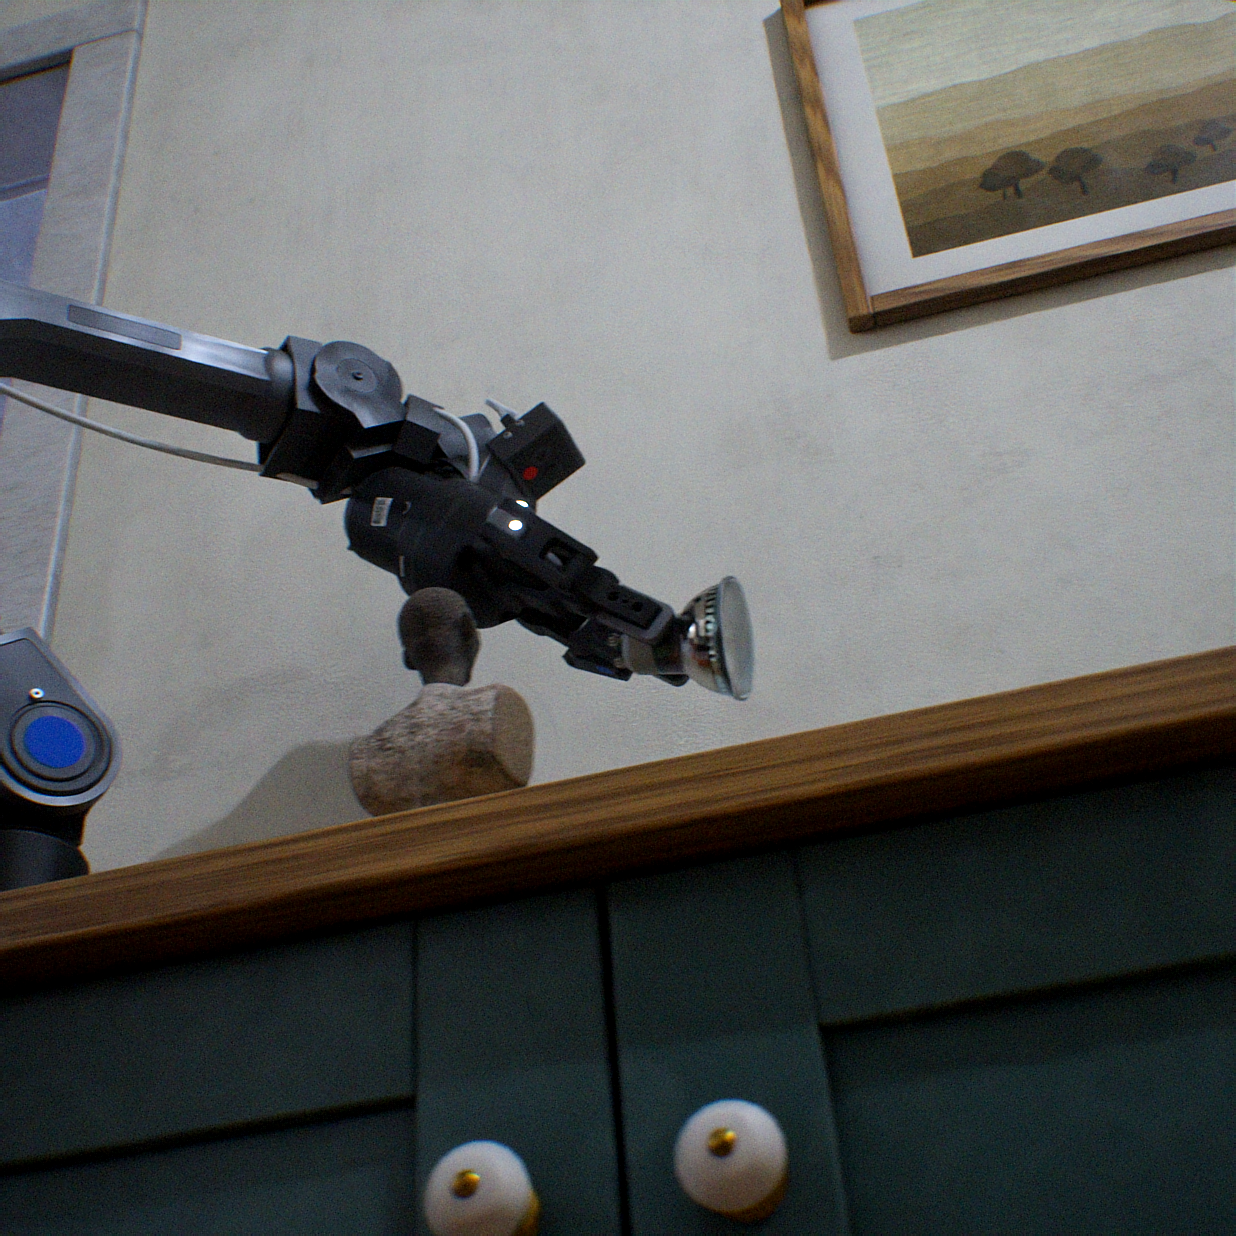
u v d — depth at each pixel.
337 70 1.534
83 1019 0.572
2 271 2.496
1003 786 0.529
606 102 1.411
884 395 1.158
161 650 1.197
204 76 1.583
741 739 1.035
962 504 1.091
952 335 1.172
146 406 0.980
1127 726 0.512
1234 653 0.517
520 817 0.549
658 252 1.294
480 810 0.554
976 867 0.521
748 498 1.138
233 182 1.480
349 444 0.995
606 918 0.557
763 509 1.130
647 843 0.542
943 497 1.098
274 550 1.223
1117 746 0.515
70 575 1.262
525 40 1.487
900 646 1.043
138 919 0.565
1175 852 0.508
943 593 1.057
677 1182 0.491
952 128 1.276
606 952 0.546
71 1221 0.539
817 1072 0.498
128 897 0.571
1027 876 0.515
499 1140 0.511
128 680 1.189
